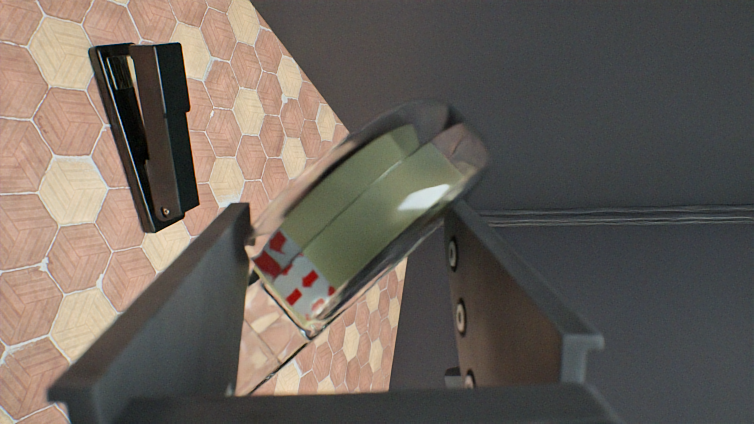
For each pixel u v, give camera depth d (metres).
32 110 0.299
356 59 0.538
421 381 0.750
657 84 0.500
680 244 0.698
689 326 0.652
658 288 0.685
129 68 0.335
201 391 0.082
